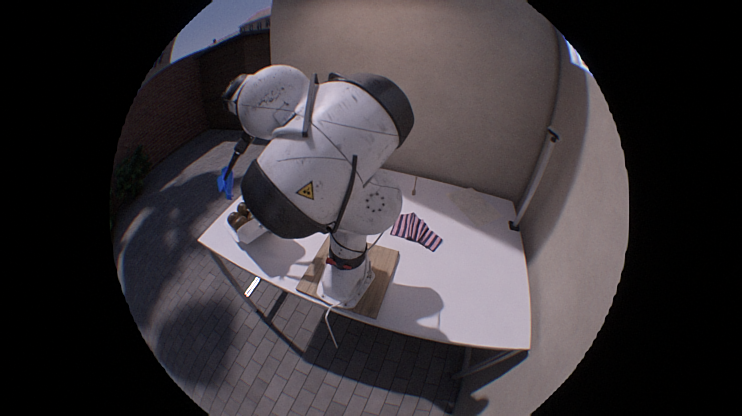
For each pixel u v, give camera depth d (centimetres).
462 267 82.6
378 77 21.0
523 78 76.2
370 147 21.2
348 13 83.7
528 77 74.4
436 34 79.9
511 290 73.0
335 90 20.8
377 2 75.8
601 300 26.6
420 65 93.5
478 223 101.9
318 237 92.5
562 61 53.7
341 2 79.4
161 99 259.6
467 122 103.7
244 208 91.6
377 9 78.8
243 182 20.0
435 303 71.1
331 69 108.8
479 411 60.8
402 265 83.4
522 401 37.1
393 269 81.2
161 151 317.6
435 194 118.0
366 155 21.3
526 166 103.8
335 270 67.5
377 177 28.3
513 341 56.6
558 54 54.2
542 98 77.3
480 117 99.2
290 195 19.4
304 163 19.0
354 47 96.8
